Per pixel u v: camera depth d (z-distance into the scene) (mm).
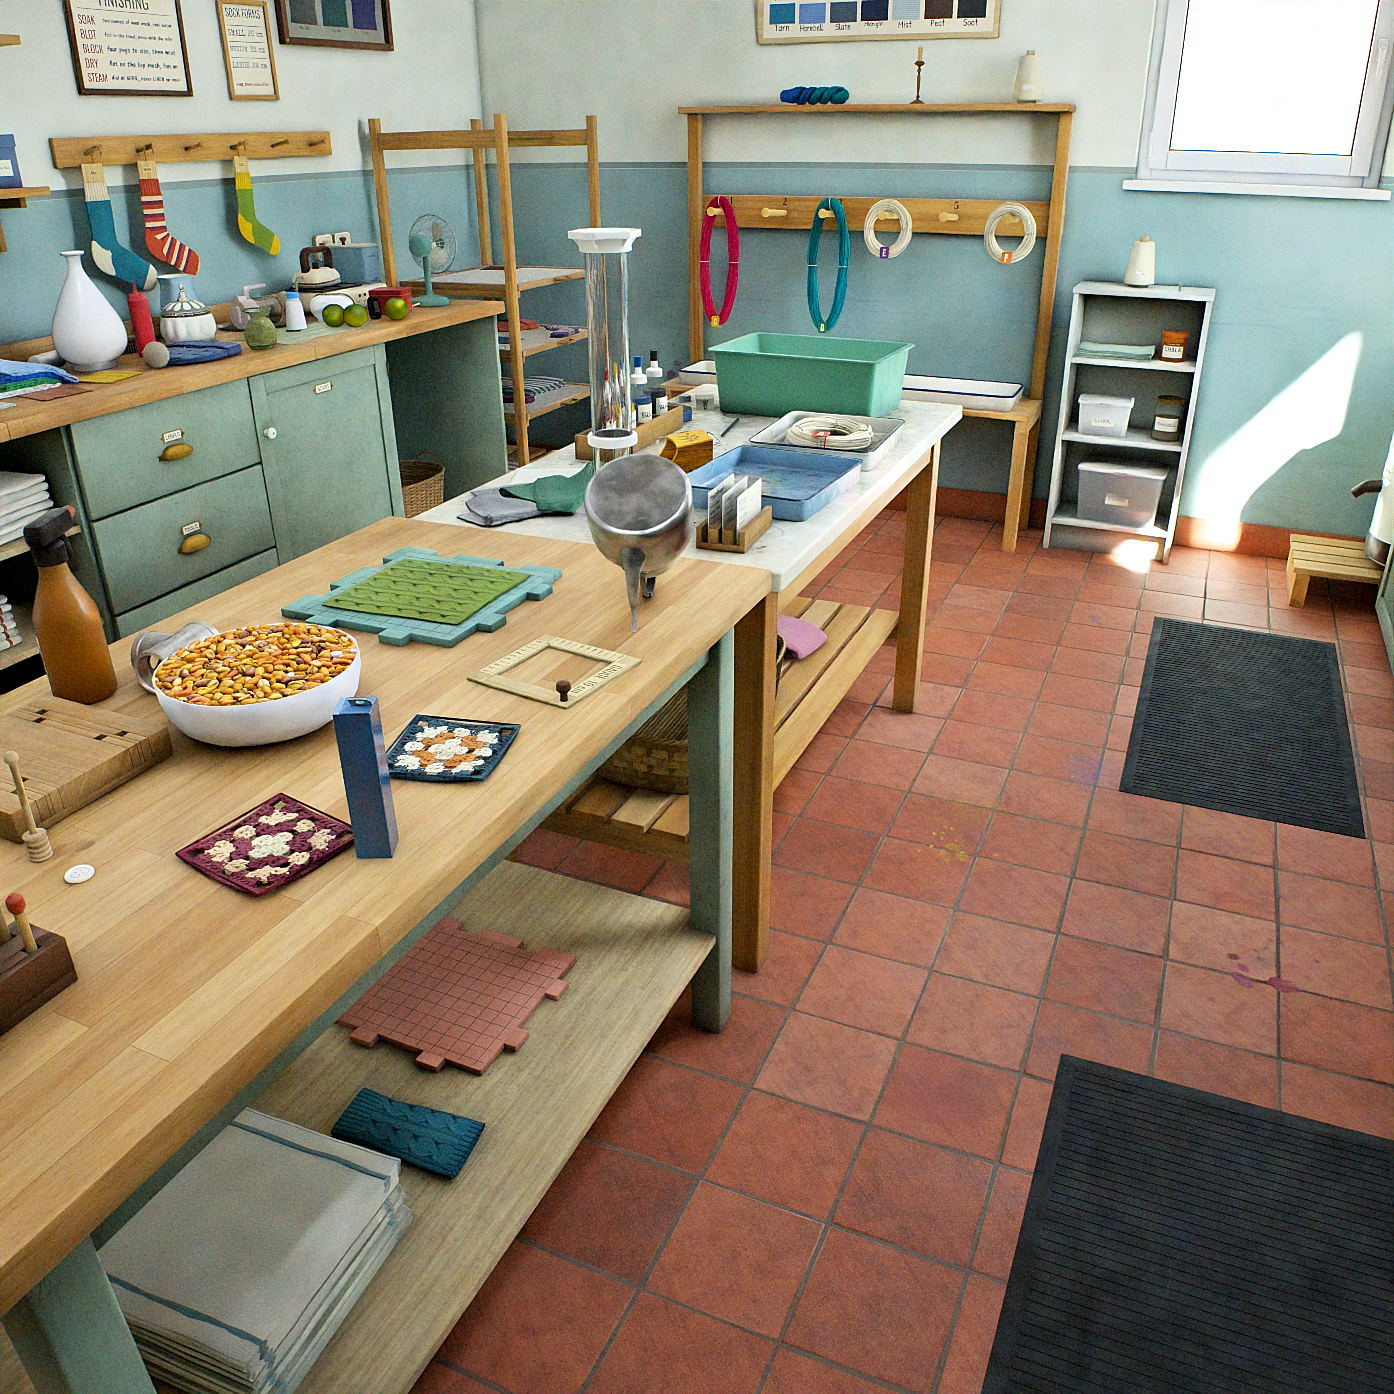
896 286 4357
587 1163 1736
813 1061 1927
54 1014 828
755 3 4128
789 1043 1966
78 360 2889
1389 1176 1670
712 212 4284
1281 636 3524
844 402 2557
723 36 4225
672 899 2344
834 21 4035
